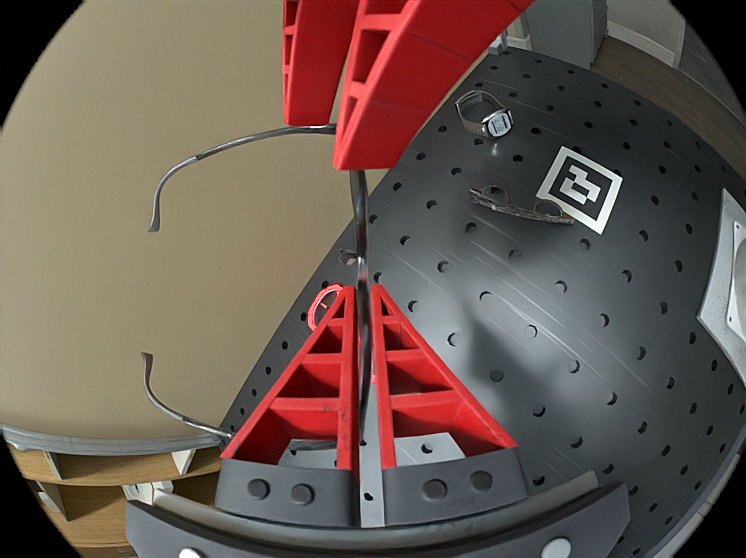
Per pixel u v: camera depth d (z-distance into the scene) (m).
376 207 0.328
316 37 0.057
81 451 0.148
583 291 0.201
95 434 0.182
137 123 0.116
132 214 0.150
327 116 0.081
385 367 0.065
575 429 0.174
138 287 0.183
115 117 0.099
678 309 0.143
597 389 0.174
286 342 0.358
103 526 0.320
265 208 0.245
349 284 0.321
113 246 0.148
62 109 0.057
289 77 0.064
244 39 0.130
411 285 0.284
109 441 0.202
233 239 0.239
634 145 0.186
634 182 0.185
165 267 0.197
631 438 0.140
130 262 0.167
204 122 0.156
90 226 0.123
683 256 0.145
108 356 0.179
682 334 0.135
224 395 0.354
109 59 0.066
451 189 0.287
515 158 0.264
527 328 0.231
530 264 0.231
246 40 0.132
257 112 0.181
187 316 0.242
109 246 0.145
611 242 0.194
